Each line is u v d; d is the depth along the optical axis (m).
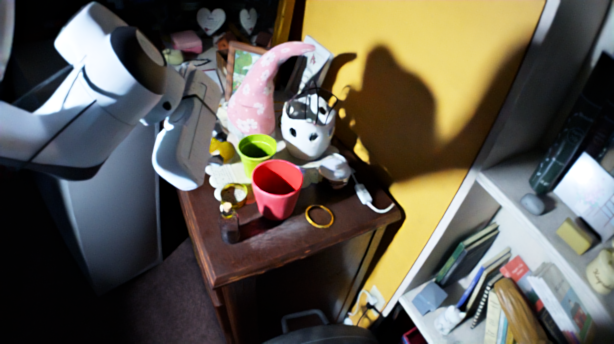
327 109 0.868
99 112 0.291
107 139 0.315
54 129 0.280
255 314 0.839
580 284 0.415
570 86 0.554
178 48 1.215
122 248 1.196
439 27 0.563
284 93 1.111
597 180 0.486
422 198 0.738
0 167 1.568
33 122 0.258
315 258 0.783
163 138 0.459
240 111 0.812
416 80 0.659
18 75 1.149
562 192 0.544
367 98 0.829
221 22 1.373
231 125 0.847
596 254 0.453
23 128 0.233
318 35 0.956
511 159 0.616
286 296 0.860
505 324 0.728
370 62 0.777
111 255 1.162
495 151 0.551
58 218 1.248
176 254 1.490
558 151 0.486
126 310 1.252
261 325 0.927
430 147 0.675
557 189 0.553
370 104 0.825
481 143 0.554
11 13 0.129
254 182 0.678
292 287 0.837
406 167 0.763
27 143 0.233
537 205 0.492
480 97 0.529
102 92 0.283
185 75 0.505
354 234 0.735
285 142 0.852
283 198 0.653
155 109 0.415
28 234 1.407
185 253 1.501
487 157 0.550
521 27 0.418
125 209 1.122
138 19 1.794
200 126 0.500
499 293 0.697
